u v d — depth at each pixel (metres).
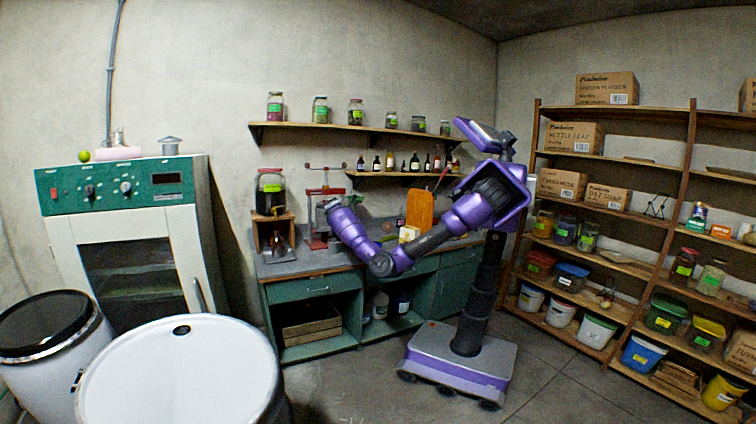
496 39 2.203
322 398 1.299
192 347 0.685
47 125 0.846
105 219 0.749
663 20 0.933
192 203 0.941
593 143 1.453
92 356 0.525
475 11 1.723
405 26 1.773
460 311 2.296
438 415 1.194
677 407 0.825
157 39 1.046
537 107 1.741
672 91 1.068
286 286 1.317
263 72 1.435
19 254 0.872
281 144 1.640
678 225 1.063
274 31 1.369
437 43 1.956
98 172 0.698
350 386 1.413
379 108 1.896
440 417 1.179
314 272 1.351
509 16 1.693
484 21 1.872
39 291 0.978
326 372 1.519
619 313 1.371
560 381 1.338
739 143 0.751
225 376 0.600
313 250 1.601
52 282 1.031
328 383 1.424
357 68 1.717
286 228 1.694
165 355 0.620
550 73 1.887
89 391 0.394
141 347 0.621
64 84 0.835
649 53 1.120
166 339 0.690
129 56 0.997
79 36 0.781
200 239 0.983
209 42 1.208
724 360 0.663
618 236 1.596
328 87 1.667
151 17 0.972
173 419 0.417
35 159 0.850
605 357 1.377
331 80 1.661
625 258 1.366
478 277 1.297
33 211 0.901
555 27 1.676
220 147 1.455
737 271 0.804
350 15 1.553
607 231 1.677
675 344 0.941
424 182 2.302
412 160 2.029
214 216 1.551
